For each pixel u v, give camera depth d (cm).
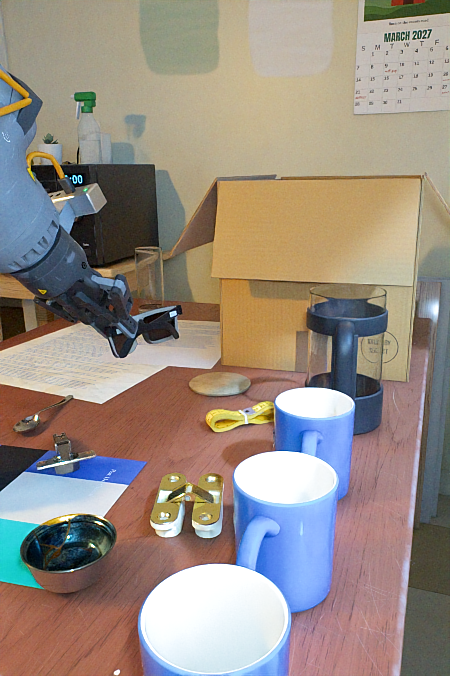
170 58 183.3
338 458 54.2
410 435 69.9
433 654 129.5
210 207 95.3
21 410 79.2
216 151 186.5
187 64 181.9
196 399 82.0
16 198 52.5
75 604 43.5
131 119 193.6
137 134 194.3
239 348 94.4
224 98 180.9
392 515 53.9
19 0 195.7
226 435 70.7
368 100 166.1
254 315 91.9
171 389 85.9
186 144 189.4
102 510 55.3
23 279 59.8
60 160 177.8
